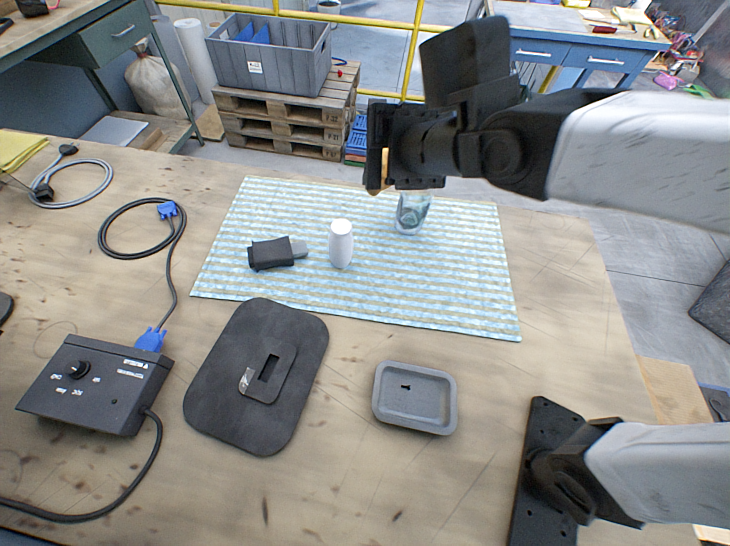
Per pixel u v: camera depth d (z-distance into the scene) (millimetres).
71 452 389
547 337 490
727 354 1299
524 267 566
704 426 212
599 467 256
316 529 352
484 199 1801
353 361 461
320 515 359
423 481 380
